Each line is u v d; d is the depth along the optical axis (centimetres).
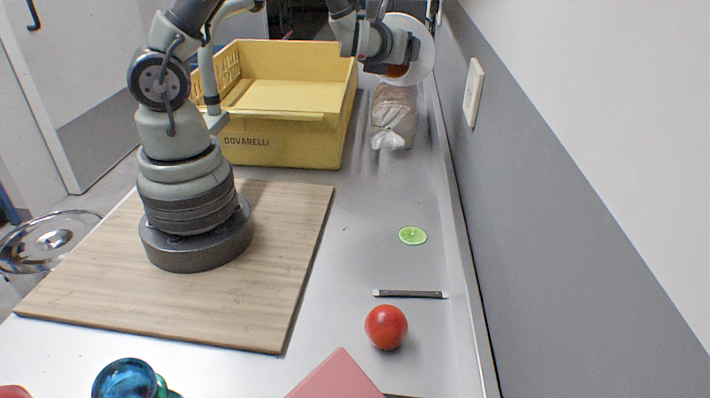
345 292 60.6
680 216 17.8
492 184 49.7
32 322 55.1
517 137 41.4
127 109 270.9
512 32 45.3
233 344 51.7
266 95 123.7
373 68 67.7
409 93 98.4
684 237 17.4
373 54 63.7
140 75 48.9
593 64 26.6
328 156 87.0
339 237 71.1
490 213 49.7
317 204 77.2
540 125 35.3
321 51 129.3
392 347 51.0
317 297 59.8
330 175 88.2
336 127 83.0
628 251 21.5
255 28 376.6
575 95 28.9
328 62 131.1
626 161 22.2
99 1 236.2
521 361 35.7
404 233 71.9
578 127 28.2
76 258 64.1
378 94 99.0
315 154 87.0
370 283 62.2
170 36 48.2
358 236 71.4
